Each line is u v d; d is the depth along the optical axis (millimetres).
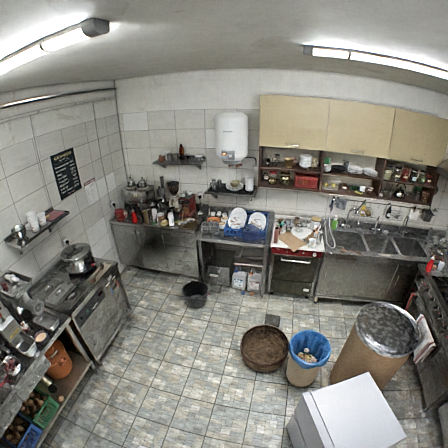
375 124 2346
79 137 2633
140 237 3431
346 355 1966
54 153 2312
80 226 2858
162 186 3493
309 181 2912
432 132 2198
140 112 3180
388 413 1324
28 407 1671
